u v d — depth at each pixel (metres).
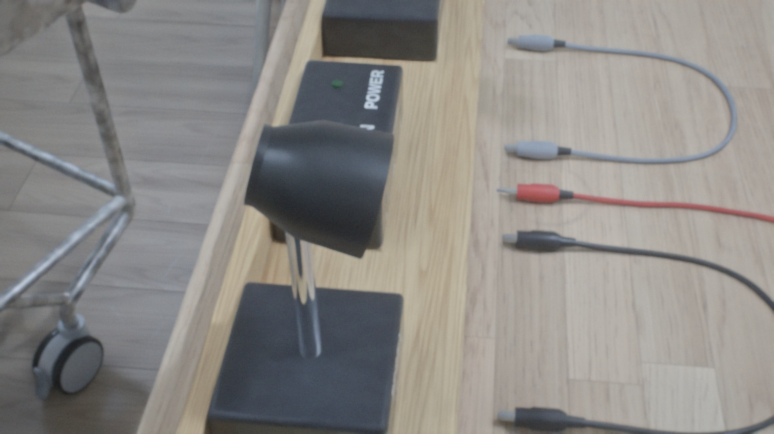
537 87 0.731
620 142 0.683
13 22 1.106
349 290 0.513
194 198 1.949
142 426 0.512
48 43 2.358
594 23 0.796
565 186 0.649
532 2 0.820
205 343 0.500
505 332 0.558
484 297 0.577
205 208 1.928
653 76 0.741
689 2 0.819
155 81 2.242
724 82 0.735
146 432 0.509
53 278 1.791
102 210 1.525
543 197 0.629
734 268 0.594
